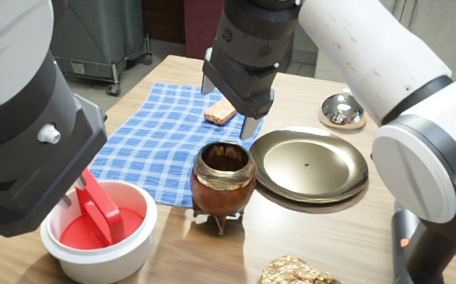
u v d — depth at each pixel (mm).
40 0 157
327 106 798
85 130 315
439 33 2166
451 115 273
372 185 659
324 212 607
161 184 644
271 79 530
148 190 631
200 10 2357
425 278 450
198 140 744
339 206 618
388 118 340
